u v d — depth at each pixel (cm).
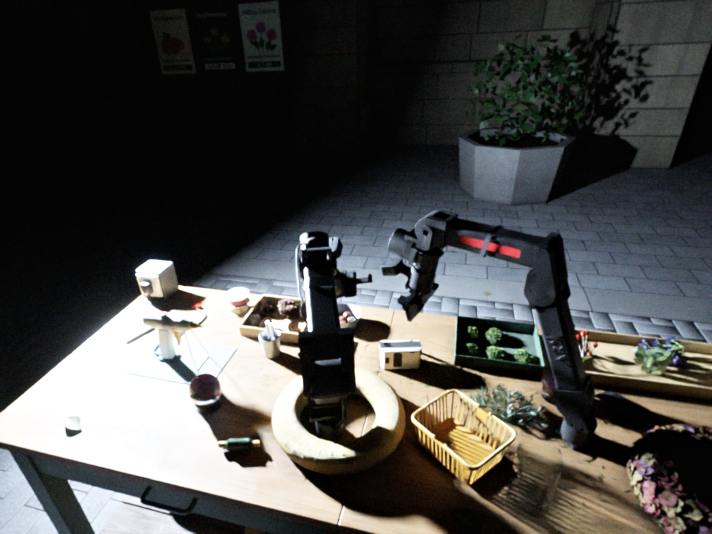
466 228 90.0
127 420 108.0
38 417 110.4
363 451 90.5
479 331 130.9
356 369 112.2
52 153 599.6
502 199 435.7
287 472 93.0
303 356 68.2
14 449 104.1
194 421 106.6
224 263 358.6
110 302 314.5
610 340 122.9
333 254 87.6
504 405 105.9
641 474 82.1
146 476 94.0
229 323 141.8
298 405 103.3
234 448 97.2
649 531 78.7
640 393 107.0
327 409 98.6
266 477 92.2
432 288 109.5
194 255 374.5
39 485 117.0
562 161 422.4
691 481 86.5
